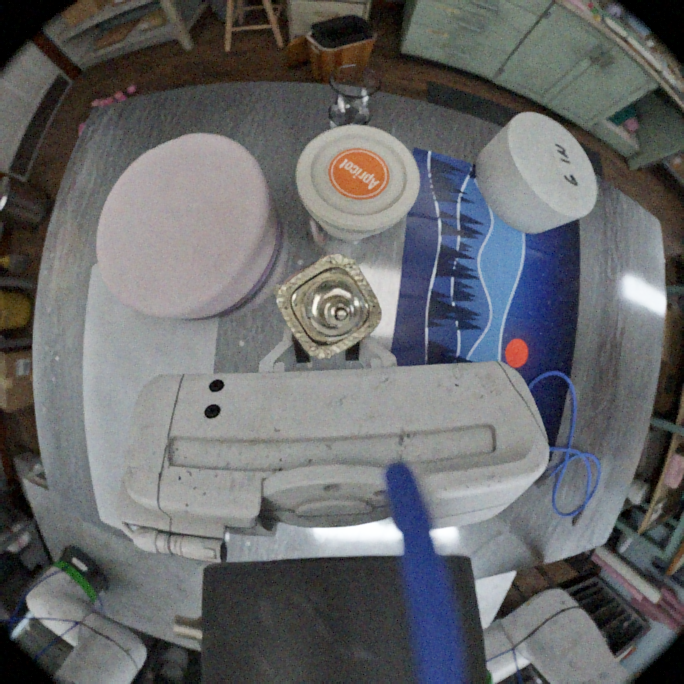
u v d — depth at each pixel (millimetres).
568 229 402
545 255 402
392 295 393
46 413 369
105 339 368
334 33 937
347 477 104
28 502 1234
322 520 126
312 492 109
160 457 119
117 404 376
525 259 400
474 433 133
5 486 1099
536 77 971
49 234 348
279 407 141
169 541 103
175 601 494
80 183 346
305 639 52
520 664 284
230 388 148
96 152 344
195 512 106
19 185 843
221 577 71
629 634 744
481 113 1251
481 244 394
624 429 440
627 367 430
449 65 1178
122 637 313
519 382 147
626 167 1333
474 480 104
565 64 774
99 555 475
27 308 1132
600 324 418
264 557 409
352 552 416
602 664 141
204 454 125
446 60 1081
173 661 977
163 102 346
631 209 410
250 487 113
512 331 406
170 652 1049
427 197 385
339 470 106
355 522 138
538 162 291
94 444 377
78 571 412
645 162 1147
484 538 431
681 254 1312
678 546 635
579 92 919
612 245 411
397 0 1064
